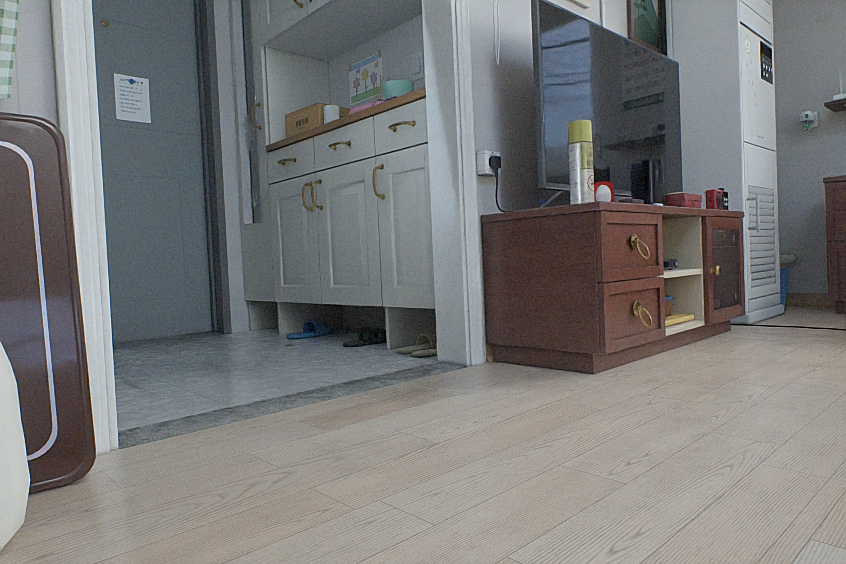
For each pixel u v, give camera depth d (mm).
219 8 2883
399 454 971
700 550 620
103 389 1049
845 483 774
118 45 2659
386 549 652
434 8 1748
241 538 694
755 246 2454
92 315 1033
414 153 1952
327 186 2346
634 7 2463
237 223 2936
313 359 1989
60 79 1001
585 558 614
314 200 2356
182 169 2853
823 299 2923
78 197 1019
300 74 2822
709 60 2420
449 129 1729
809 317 2515
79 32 1028
